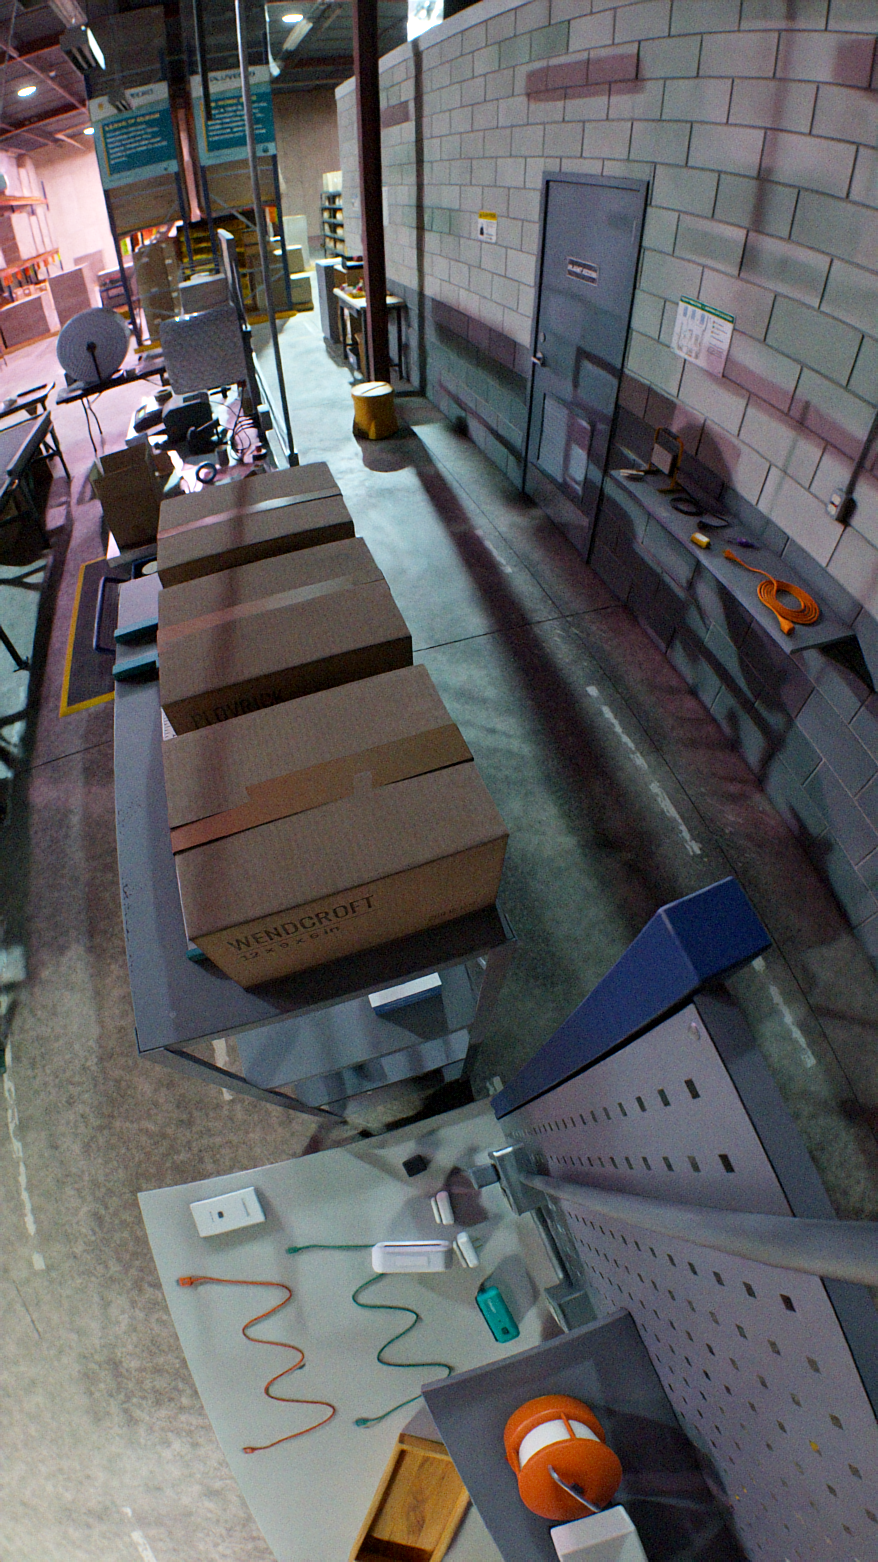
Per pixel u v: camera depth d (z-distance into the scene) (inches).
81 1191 60.49
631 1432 13.72
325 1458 23.93
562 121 69.63
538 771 99.59
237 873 20.83
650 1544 10.17
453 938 26.40
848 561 65.52
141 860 28.34
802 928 83.01
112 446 184.63
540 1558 10.23
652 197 64.79
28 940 80.77
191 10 117.48
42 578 135.81
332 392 200.67
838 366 53.53
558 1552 9.01
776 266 53.40
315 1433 25.13
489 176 99.41
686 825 93.73
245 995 24.72
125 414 205.16
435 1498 21.98
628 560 116.93
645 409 93.26
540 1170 27.12
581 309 96.48
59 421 212.29
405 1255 31.03
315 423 182.08
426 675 26.25
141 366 170.96
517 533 139.72
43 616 126.11
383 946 26.17
